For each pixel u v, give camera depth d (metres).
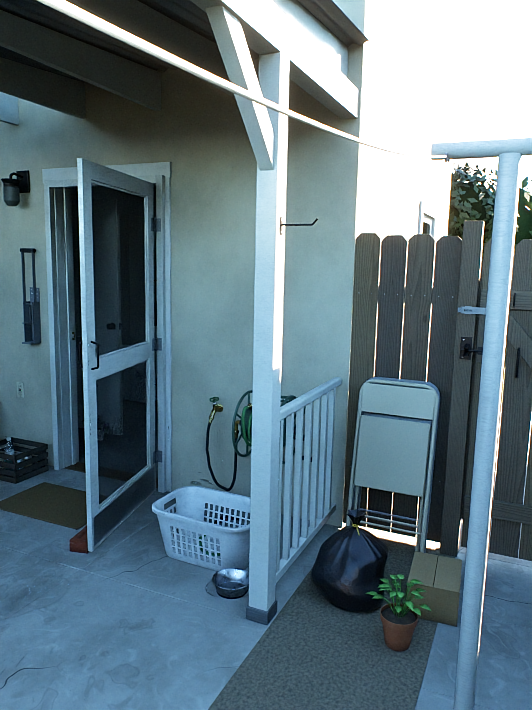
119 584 2.768
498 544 3.034
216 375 3.642
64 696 2.052
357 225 3.190
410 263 3.064
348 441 3.339
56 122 3.890
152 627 2.450
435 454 3.144
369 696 2.086
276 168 2.199
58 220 4.027
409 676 2.193
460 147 1.306
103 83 3.072
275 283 2.269
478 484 1.384
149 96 3.436
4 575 2.824
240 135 3.362
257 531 2.447
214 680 2.148
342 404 3.324
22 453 3.997
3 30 2.487
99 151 3.779
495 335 1.324
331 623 2.505
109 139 3.735
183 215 3.587
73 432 4.323
